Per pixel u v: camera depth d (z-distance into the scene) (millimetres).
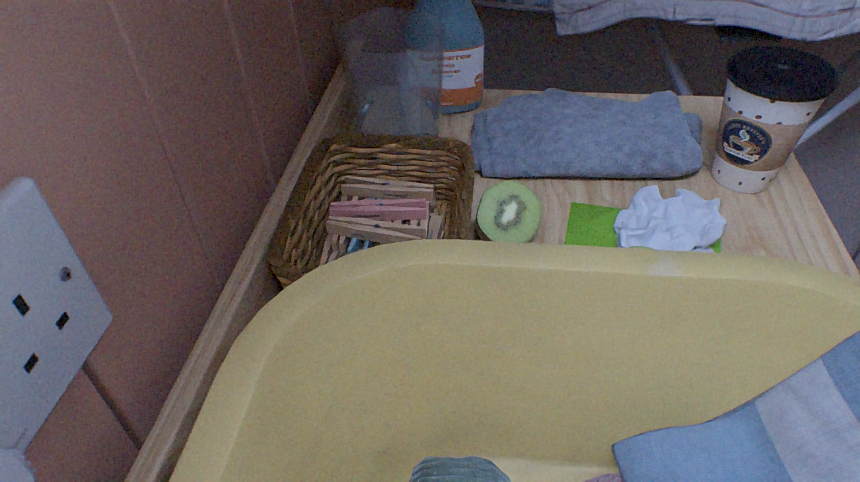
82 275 279
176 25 363
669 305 292
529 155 575
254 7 469
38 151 261
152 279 353
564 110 603
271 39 506
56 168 272
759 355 299
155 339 360
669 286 286
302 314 274
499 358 324
